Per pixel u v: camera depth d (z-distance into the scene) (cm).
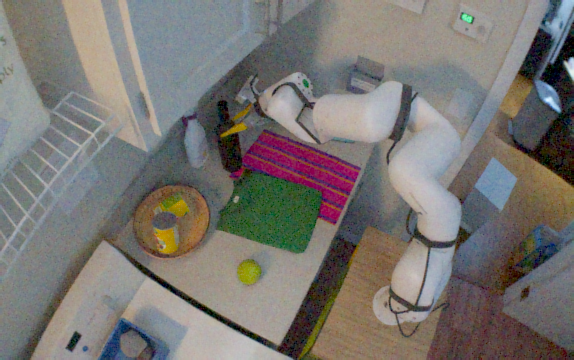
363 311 89.0
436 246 53.6
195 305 105.7
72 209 73.9
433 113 53.5
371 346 82.9
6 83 28.6
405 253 58.7
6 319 53.9
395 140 52.3
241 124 88.0
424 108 54.2
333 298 163.2
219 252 95.9
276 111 71.8
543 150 254.0
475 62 85.6
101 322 73.5
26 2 35.4
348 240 200.7
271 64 126.9
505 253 199.4
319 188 110.7
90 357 69.3
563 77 224.9
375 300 90.0
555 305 136.3
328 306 164.1
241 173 112.7
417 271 53.5
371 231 104.2
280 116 72.8
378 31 95.4
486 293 182.0
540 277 144.4
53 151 61.2
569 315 132.1
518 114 267.8
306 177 113.3
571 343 142.2
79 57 41.1
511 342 160.4
